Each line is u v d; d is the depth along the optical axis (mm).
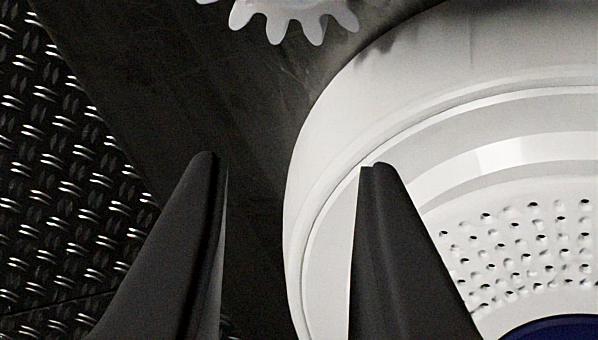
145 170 262
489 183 215
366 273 107
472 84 209
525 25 212
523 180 206
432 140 215
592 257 206
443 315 97
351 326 118
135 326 94
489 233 210
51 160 1501
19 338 1691
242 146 254
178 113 252
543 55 207
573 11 211
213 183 114
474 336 95
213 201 111
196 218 107
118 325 94
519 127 211
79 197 1527
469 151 215
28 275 1619
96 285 1607
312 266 237
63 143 1483
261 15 235
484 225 209
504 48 211
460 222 211
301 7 213
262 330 282
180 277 100
